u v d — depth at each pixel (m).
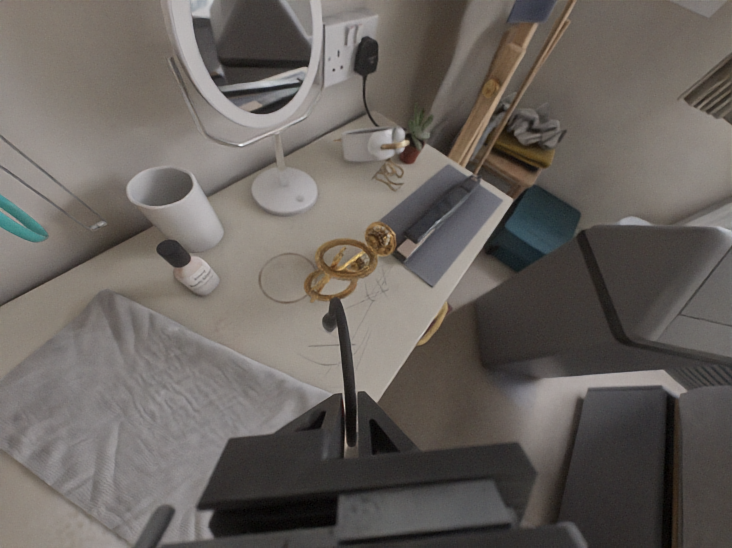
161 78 0.286
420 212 0.484
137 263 0.343
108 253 0.343
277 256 0.386
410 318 0.374
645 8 0.950
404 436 0.094
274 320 0.338
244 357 0.299
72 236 0.316
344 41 0.418
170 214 0.290
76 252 0.331
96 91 0.253
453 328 1.205
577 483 0.895
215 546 0.056
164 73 0.286
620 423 0.911
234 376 0.290
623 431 0.885
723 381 0.745
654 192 1.264
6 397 0.252
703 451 0.688
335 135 0.560
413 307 0.384
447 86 0.960
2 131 0.224
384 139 0.427
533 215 1.385
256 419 0.279
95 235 0.335
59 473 0.232
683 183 1.181
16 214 0.242
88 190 0.299
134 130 0.297
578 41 1.104
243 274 0.362
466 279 1.363
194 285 0.305
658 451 0.768
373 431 0.106
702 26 0.901
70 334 0.287
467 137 0.658
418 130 0.484
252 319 0.333
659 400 0.857
